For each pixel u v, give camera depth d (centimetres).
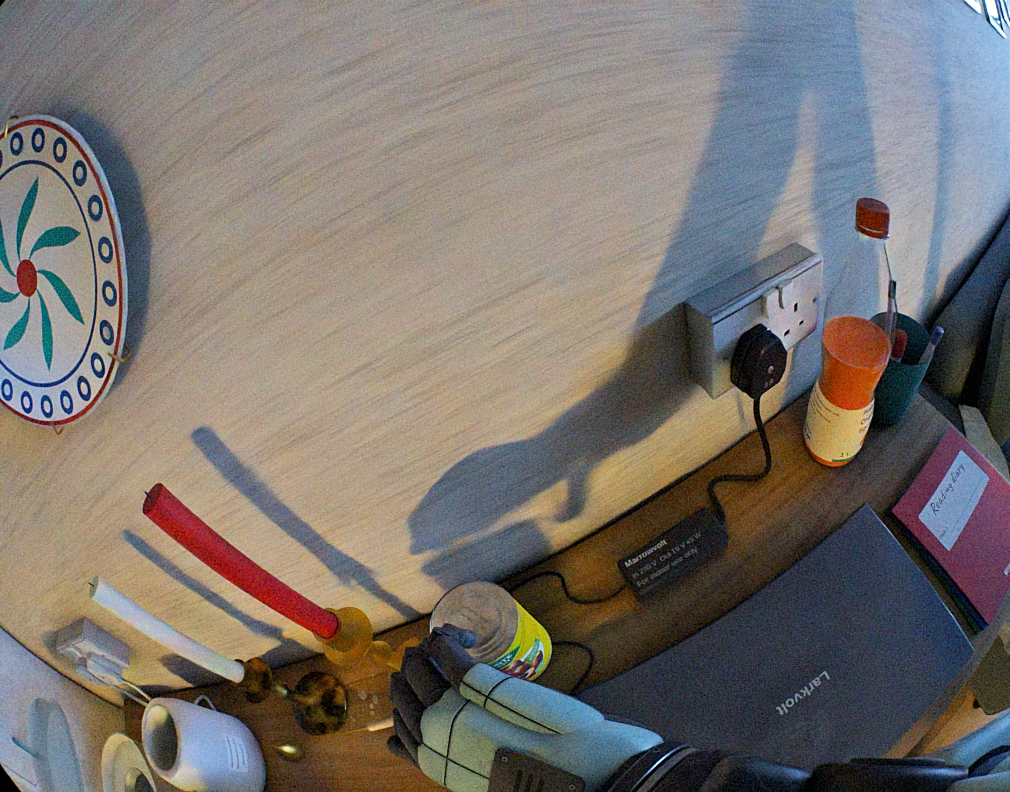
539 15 17.9
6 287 10.3
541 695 15.0
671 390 38.1
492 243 25.0
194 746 23.4
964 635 18.5
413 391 28.5
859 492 36.9
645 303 31.6
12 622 18.8
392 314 25.1
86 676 23.3
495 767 13.0
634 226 27.7
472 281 25.9
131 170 13.7
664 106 23.4
